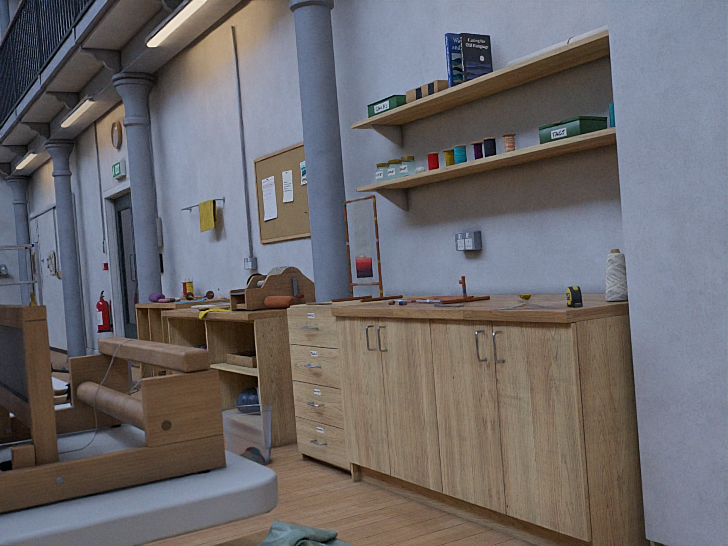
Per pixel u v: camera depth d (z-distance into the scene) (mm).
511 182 3661
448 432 3086
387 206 4546
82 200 10925
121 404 1234
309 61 4573
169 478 1110
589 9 3203
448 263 4105
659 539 2534
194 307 5970
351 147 4833
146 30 6957
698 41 2290
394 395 3392
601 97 3183
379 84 4526
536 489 2689
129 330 9736
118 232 9839
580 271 3344
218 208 6729
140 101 7697
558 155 3384
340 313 3694
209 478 1093
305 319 4132
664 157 2415
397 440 3398
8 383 1299
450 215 4062
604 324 2571
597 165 3226
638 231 2516
